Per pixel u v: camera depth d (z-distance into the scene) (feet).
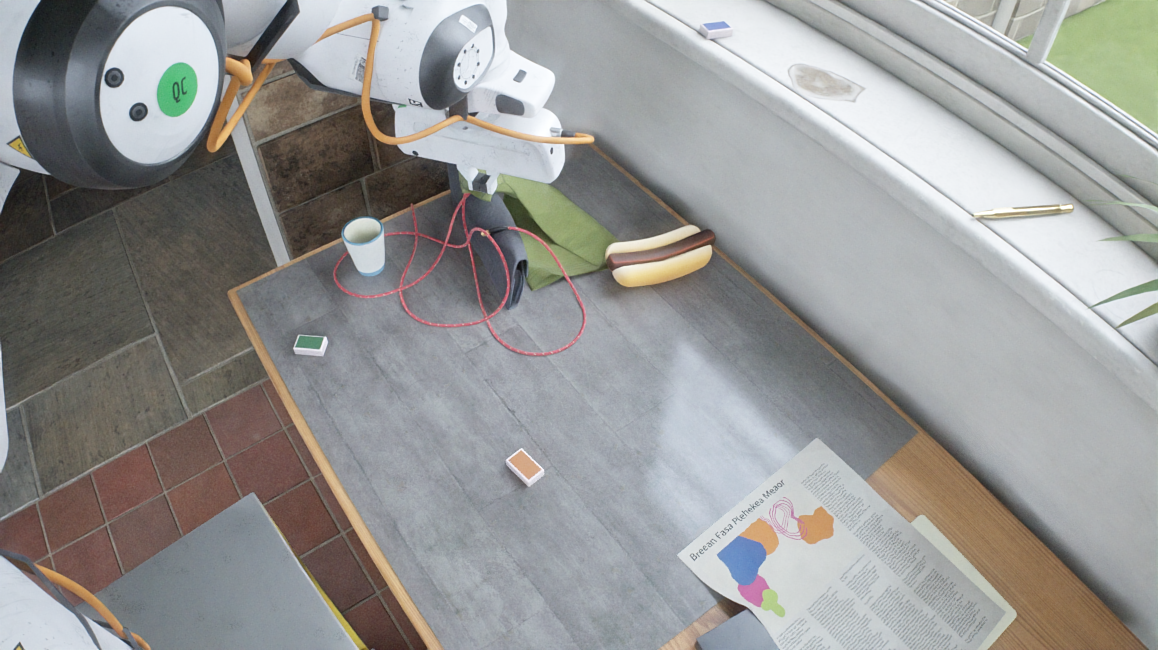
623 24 3.284
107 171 0.901
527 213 3.316
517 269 3.083
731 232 3.349
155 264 6.478
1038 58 2.290
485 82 2.417
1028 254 2.121
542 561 2.328
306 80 2.191
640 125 3.547
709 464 2.572
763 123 2.860
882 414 2.720
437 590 2.251
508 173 2.775
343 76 2.130
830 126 2.496
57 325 5.969
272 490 5.076
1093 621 2.164
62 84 0.794
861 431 2.670
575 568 2.316
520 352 2.856
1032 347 2.247
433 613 2.202
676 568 2.322
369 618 4.523
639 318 2.994
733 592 2.250
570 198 3.453
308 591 2.278
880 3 2.703
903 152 2.419
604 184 3.525
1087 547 2.334
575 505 2.459
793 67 2.741
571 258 3.189
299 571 2.321
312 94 4.326
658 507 2.462
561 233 3.244
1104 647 2.100
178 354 5.818
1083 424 2.177
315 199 4.870
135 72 0.852
